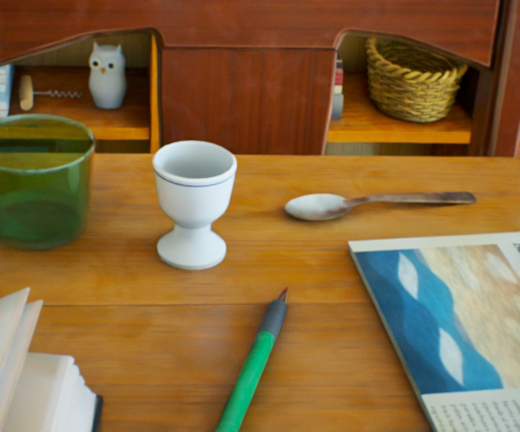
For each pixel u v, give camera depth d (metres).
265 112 0.853
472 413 0.543
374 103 1.777
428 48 0.851
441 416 0.539
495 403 0.551
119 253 0.655
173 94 0.836
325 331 0.603
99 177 0.731
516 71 0.859
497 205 0.736
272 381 0.563
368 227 0.700
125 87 1.687
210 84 0.836
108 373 0.560
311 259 0.664
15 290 0.616
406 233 0.697
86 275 0.633
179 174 0.654
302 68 0.842
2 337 0.476
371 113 1.744
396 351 0.590
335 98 1.692
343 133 1.686
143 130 1.647
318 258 0.665
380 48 1.811
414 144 1.974
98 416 0.526
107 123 1.651
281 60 0.836
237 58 0.830
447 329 0.602
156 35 0.814
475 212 0.726
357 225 0.701
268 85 0.844
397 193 0.740
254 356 0.561
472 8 0.835
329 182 0.747
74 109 1.684
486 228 0.709
